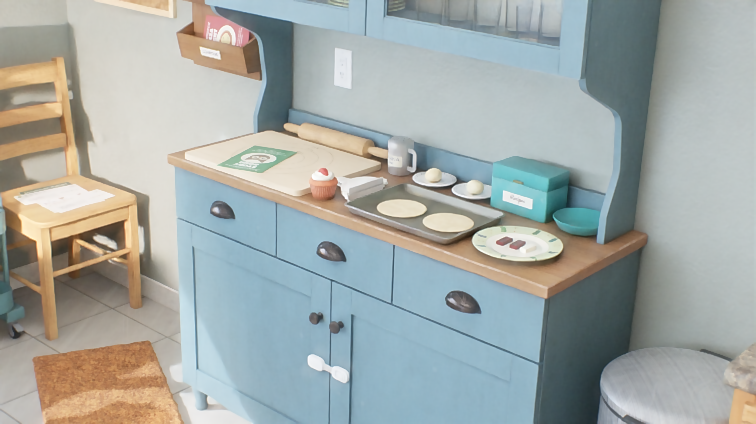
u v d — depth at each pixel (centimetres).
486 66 276.2
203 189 298.3
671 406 218.8
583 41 217.4
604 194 259.9
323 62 316.0
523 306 231.2
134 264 394.0
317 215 266.5
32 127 402.5
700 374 229.4
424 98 293.0
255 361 302.9
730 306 246.1
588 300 242.4
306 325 283.7
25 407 332.1
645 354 239.6
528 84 268.8
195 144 367.7
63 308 398.9
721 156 238.6
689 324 254.5
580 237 251.3
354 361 274.2
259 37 311.3
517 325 233.6
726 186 239.5
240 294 300.0
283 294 287.0
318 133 312.5
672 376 228.3
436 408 258.2
